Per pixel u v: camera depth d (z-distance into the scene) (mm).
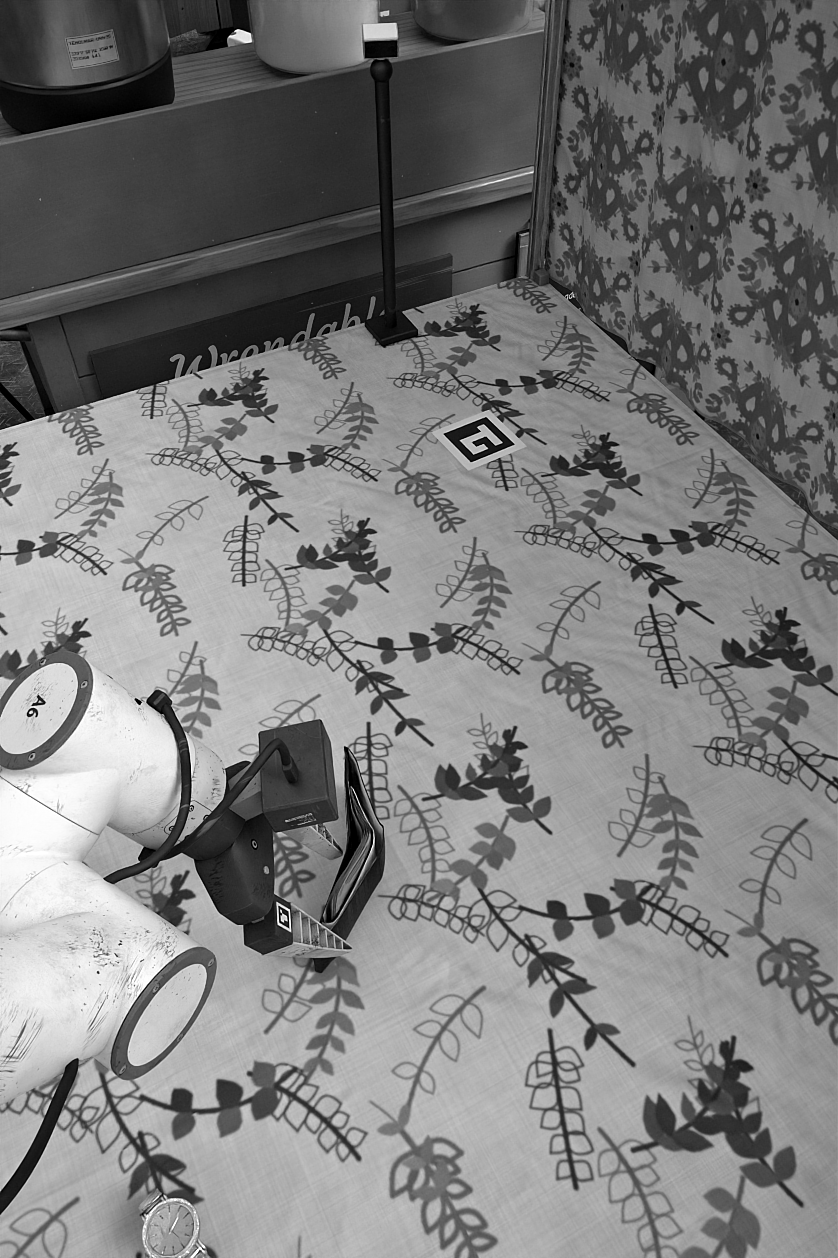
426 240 1631
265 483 1294
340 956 889
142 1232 704
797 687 1073
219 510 1262
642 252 1366
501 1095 813
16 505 1273
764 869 937
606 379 1427
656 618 1138
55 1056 492
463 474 1300
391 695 1073
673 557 1199
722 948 889
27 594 1174
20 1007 473
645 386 1415
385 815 979
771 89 1066
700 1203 761
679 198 1269
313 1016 855
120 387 1553
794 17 1008
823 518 1231
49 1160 786
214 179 1390
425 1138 793
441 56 1415
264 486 1290
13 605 1163
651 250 1338
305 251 1547
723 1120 798
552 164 1465
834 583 1169
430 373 1442
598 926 904
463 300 1563
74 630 1138
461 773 1009
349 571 1191
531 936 898
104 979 525
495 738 1036
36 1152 449
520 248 1698
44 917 562
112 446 1346
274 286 1564
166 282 1444
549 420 1369
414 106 1448
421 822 974
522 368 1446
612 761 1016
